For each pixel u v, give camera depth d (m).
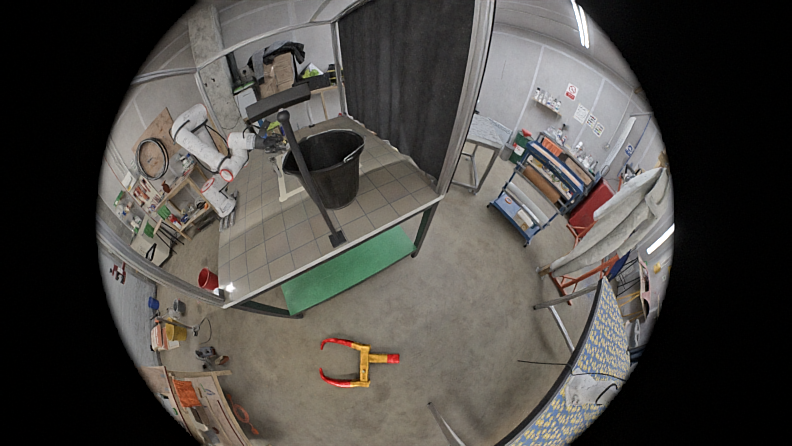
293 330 1.063
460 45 0.312
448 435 0.318
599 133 0.826
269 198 0.786
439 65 0.429
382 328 1.119
